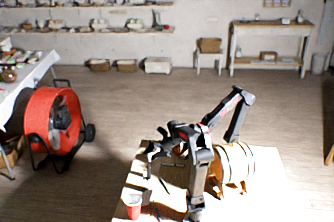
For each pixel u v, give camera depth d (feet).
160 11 16.191
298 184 8.493
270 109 12.503
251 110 12.489
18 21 17.882
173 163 5.694
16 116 12.824
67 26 17.499
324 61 15.260
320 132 10.816
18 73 10.700
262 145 10.241
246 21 15.119
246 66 16.784
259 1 15.123
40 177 9.198
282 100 13.196
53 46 18.253
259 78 15.532
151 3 15.581
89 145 10.647
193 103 13.271
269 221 4.398
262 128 11.208
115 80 16.058
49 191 8.631
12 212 7.970
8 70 9.658
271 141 10.432
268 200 4.764
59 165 9.691
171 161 5.751
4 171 9.526
